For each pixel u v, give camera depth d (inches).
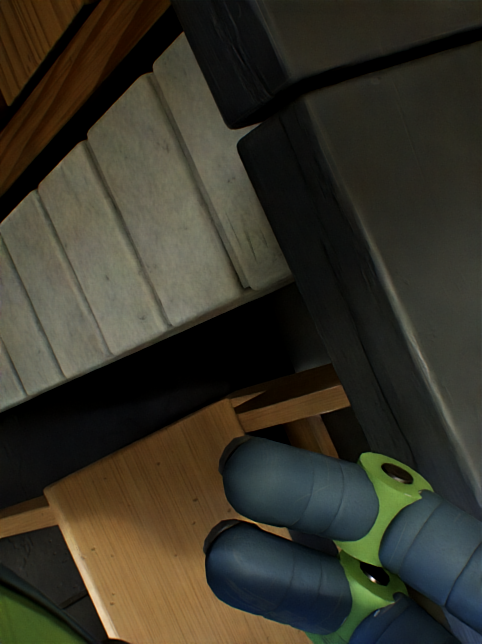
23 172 23.48
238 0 11.97
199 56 12.99
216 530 6.42
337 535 6.41
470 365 12.11
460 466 11.83
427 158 12.54
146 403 45.28
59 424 42.91
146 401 45.30
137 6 17.14
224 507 35.08
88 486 32.66
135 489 33.50
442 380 11.82
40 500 37.03
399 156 12.29
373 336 12.23
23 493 41.43
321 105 11.81
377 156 12.10
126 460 33.56
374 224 11.82
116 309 20.28
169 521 33.88
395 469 6.67
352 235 11.86
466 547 6.17
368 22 12.54
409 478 6.61
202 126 15.54
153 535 33.46
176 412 45.96
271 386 41.41
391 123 12.35
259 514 6.16
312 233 12.45
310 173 12.06
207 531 34.53
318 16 12.12
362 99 12.18
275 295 48.87
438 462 12.11
